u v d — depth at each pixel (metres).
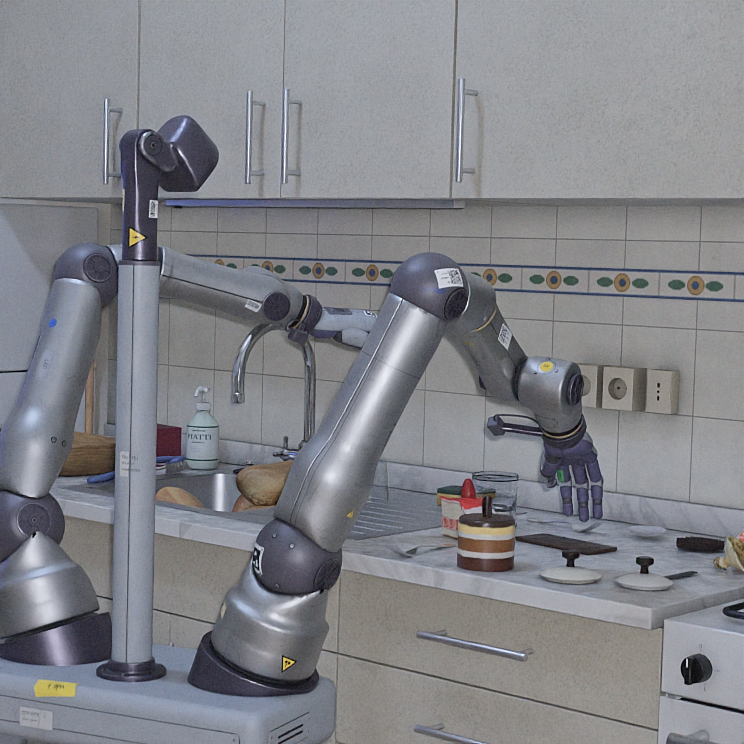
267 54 3.169
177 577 3.008
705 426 2.951
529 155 2.782
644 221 3.019
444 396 3.333
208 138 2.214
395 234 3.402
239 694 2.131
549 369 2.321
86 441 3.648
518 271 3.201
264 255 3.648
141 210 2.169
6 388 3.807
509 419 3.230
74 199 3.672
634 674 2.385
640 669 2.378
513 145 2.802
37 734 2.179
